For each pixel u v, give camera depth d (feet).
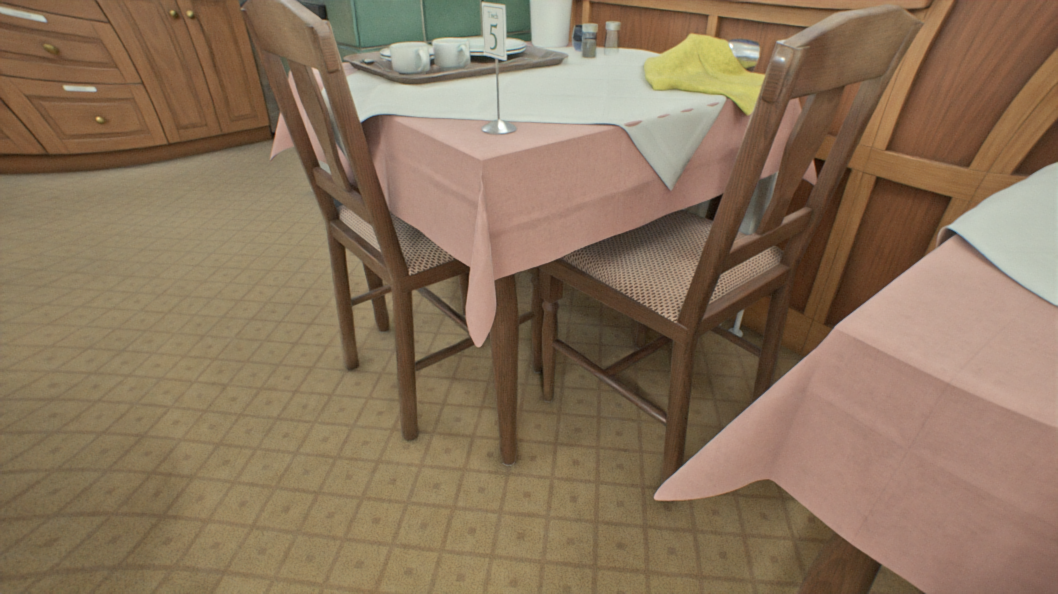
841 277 4.588
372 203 3.126
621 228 3.164
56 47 8.368
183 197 8.293
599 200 2.959
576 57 4.521
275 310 5.723
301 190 8.505
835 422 1.432
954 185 3.681
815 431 1.491
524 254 2.766
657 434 4.307
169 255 6.727
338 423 4.383
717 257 2.712
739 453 1.585
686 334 3.061
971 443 1.186
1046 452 1.109
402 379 3.907
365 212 3.371
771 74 2.140
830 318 4.821
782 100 2.200
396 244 3.351
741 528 3.606
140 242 7.021
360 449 4.160
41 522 3.667
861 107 2.922
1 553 3.539
